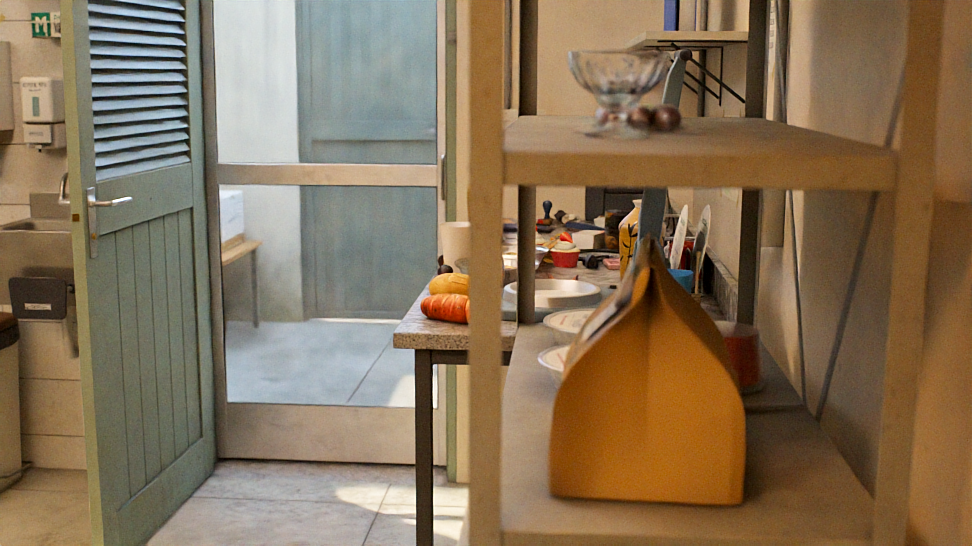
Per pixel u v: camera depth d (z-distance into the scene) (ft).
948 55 3.673
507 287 7.066
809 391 5.761
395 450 12.721
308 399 15.369
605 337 3.570
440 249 12.260
